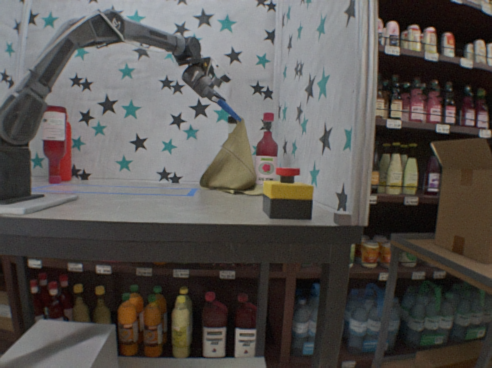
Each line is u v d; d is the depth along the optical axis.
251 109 0.986
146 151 0.963
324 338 0.414
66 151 0.859
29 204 0.385
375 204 1.484
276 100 0.977
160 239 0.365
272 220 0.405
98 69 0.919
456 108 1.453
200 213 0.435
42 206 0.398
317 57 0.596
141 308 1.225
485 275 0.596
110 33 0.517
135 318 1.145
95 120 0.935
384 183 1.212
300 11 0.726
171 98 0.955
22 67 0.884
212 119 0.975
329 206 0.514
